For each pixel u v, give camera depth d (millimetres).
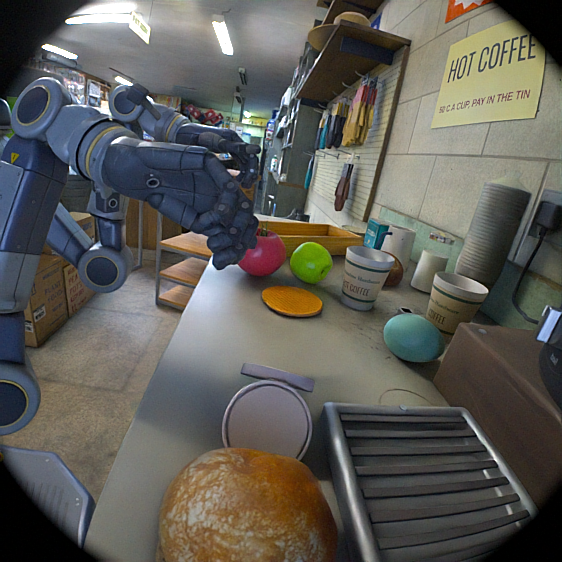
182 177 261
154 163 242
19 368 273
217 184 244
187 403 251
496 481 198
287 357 339
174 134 488
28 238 267
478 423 259
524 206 465
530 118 519
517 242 542
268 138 7743
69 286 1690
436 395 321
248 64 5411
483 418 255
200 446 215
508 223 476
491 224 487
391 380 334
